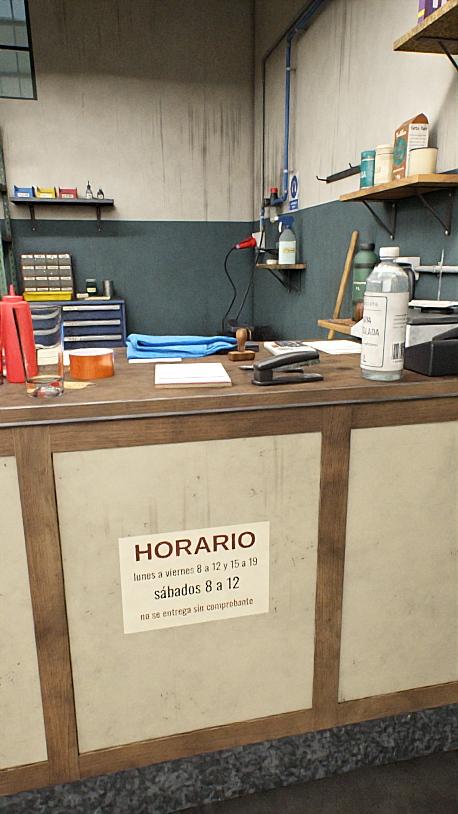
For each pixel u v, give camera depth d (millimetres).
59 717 1107
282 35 3080
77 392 1020
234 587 1131
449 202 1738
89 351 1200
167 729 1181
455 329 1239
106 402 958
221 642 1158
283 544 1133
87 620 1076
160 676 1145
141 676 1134
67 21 3398
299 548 1144
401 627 1256
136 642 1112
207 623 1139
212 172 3798
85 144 3582
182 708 1177
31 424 939
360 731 1300
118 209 3722
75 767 1145
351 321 2147
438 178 1607
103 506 1025
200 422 1021
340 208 2524
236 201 3881
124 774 1180
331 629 1206
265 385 1066
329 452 1097
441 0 1475
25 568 1021
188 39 3567
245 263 4002
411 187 1688
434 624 1276
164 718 1172
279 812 1229
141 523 1051
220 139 3757
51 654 1069
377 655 1261
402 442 1136
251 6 3603
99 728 1142
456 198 1712
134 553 1062
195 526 1078
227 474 1066
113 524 1039
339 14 2420
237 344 1455
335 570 1170
